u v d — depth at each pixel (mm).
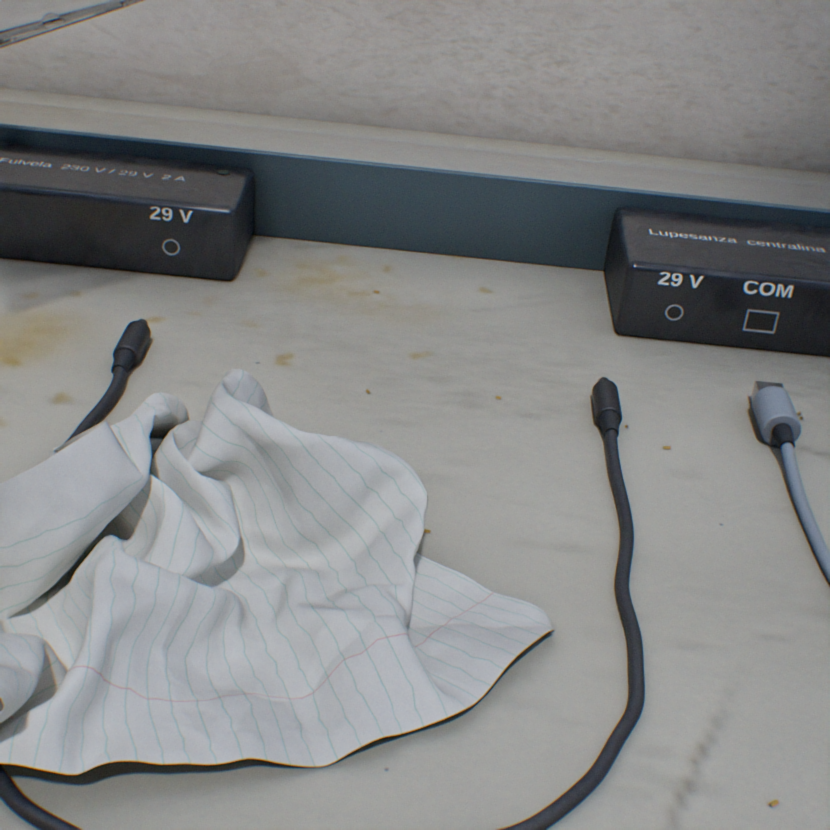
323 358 590
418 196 686
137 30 851
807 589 474
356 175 682
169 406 467
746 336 631
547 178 816
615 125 866
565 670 424
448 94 861
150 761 358
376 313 634
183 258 642
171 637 399
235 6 841
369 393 567
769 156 871
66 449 404
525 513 499
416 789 375
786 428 549
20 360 564
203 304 625
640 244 636
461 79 856
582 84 854
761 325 627
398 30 843
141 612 386
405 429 544
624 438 553
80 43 857
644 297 624
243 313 621
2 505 397
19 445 508
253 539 460
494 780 381
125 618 381
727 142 868
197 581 439
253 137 833
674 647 439
